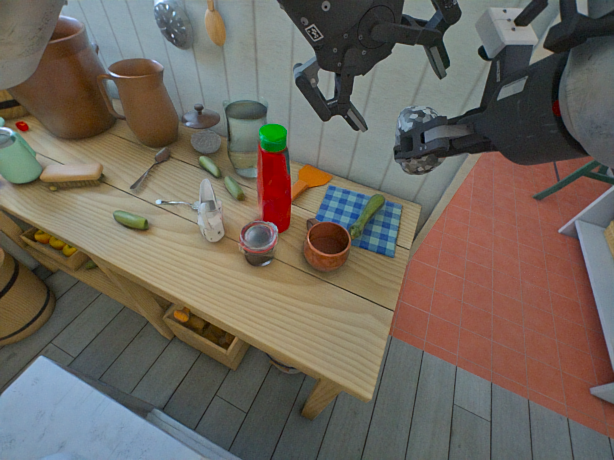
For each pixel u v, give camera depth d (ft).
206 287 1.790
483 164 7.489
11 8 0.392
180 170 2.499
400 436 3.510
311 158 2.615
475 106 1.767
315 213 2.291
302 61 2.037
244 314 1.695
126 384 3.657
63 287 4.443
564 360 4.271
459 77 1.699
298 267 1.937
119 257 1.885
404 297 4.765
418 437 3.517
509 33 0.711
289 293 1.805
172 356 3.912
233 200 2.307
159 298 3.693
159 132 2.534
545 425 3.700
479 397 3.859
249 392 3.699
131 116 2.411
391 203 2.405
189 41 2.238
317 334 1.649
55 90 2.262
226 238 2.052
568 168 7.660
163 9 2.098
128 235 2.006
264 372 3.866
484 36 0.747
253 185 2.442
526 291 5.018
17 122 2.654
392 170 2.335
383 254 2.052
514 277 5.196
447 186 2.221
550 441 3.590
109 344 3.953
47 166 2.227
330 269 1.835
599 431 3.701
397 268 1.990
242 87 2.407
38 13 0.427
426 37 0.799
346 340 1.638
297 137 2.519
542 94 0.583
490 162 7.574
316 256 1.775
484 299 4.852
